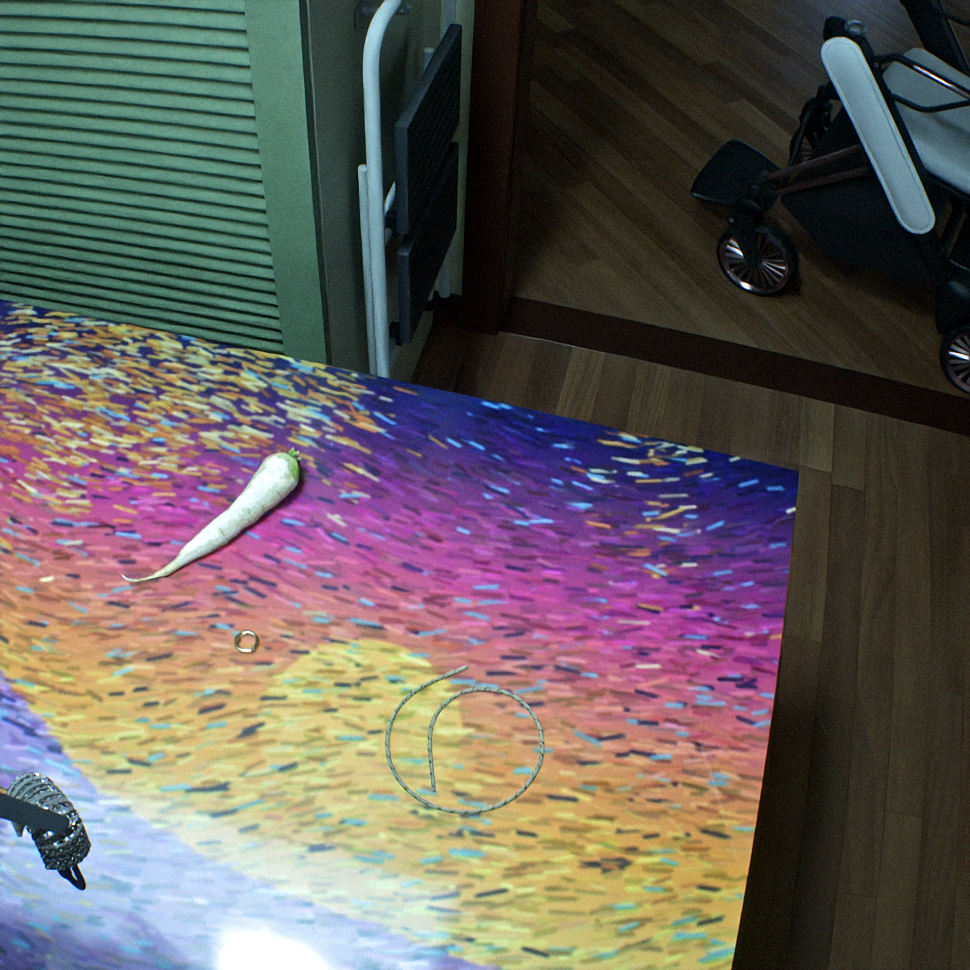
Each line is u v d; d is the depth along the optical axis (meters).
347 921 0.853
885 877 1.726
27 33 1.259
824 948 1.650
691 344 2.440
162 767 0.923
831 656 1.984
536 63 3.113
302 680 0.983
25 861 0.858
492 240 2.201
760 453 2.264
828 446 2.286
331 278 1.558
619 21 3.304
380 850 0.892
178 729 0.946
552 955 0.845
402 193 1.549
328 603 1.033
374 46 1.304
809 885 1.717
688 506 1.121
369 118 1.385
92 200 1.486
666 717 0.980
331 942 0.841
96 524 1.070
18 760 0.913
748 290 2.545
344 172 1.492
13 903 0.834
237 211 1.444
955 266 2.365
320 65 1.273
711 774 0.947
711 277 2.579
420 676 0.993
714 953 0.849
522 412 1.184
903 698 1.935
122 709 0.953
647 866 0.894
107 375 1.189
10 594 1.015
